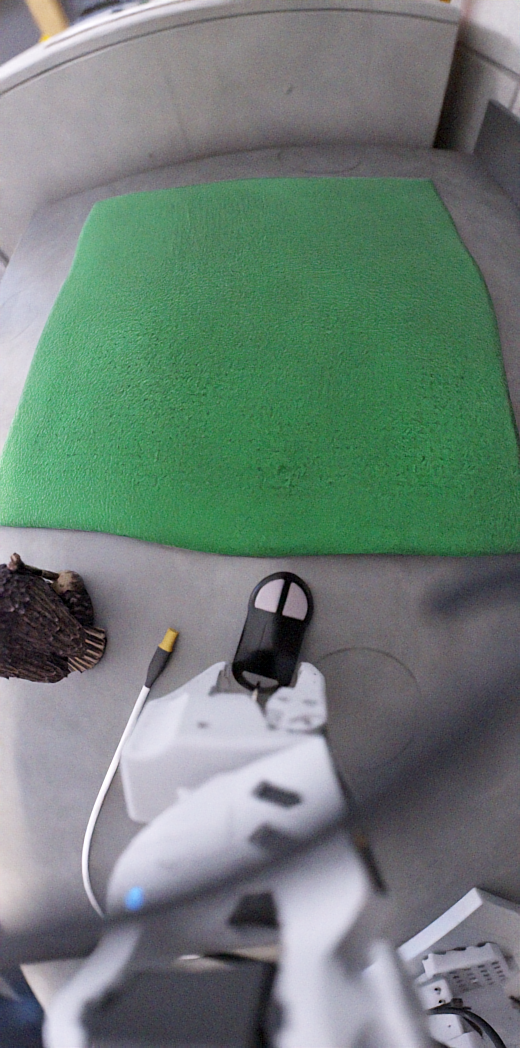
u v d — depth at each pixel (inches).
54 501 8.73
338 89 9.02
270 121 10.78
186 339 9.33
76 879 6.47
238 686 7.39
